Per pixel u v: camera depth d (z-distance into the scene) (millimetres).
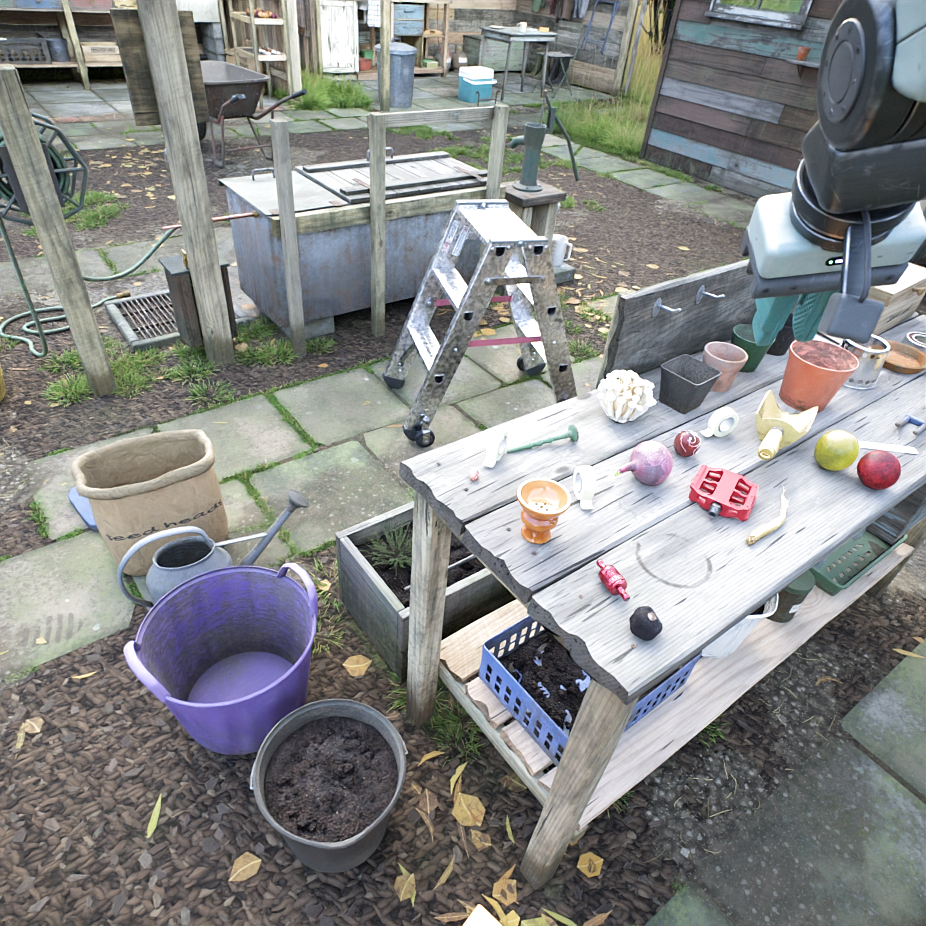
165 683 1512
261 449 2420
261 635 1714
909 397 1403
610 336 1301
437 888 1345
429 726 1624
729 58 5302
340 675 1717
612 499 1071
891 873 1428
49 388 2597
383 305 3069
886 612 2022
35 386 2630
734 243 4596
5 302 3153
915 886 1411
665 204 5195
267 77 4995
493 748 1591
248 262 2989
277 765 1308
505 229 2224
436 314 3383
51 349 2855
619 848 1431
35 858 1332
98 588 1872
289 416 2593
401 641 1601
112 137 5529
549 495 973
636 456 1079
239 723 1399
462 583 1633
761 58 5110
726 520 1050
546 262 2179
